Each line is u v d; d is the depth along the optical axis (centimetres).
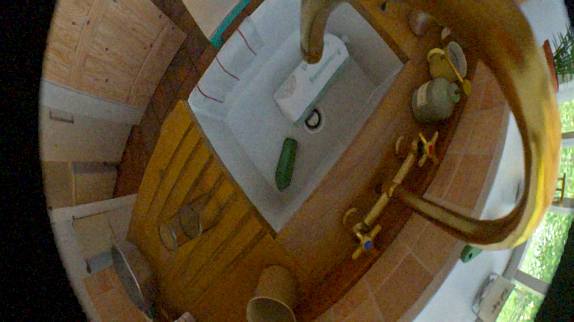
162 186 38.3
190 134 39.6
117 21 53.6
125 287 22.6
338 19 57.6
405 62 43.3
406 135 39.5
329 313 27.9
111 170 106.7
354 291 28.3
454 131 32.1
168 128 39.7
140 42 84.7
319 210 38.3
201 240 37.8
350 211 37.4
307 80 53.4
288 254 37.4
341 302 28.3
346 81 67.6
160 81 129.6
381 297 21.8
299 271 36.9
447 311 12.3
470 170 21.7
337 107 66.8
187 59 130.8
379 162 39.1
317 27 12.4
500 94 20.3
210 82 44.9
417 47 41.4
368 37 51.3
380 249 30.2
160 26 96.5
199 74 129.7
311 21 11.6
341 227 37.9
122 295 22.2
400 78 40.6
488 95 24.6
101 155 82.5
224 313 35.2
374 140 39.5
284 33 64.2
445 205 23.5
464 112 32.1
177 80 129.4
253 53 54.9
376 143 39.4
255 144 65.8
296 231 37.8
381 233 33.3
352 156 39.2
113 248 24.1
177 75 129.8
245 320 35.1
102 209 36.4
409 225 29.5
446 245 17.9
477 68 33.3
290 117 52.9
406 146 34.5
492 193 13.7
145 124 126.2
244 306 35.7
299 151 65.6
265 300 33.0
